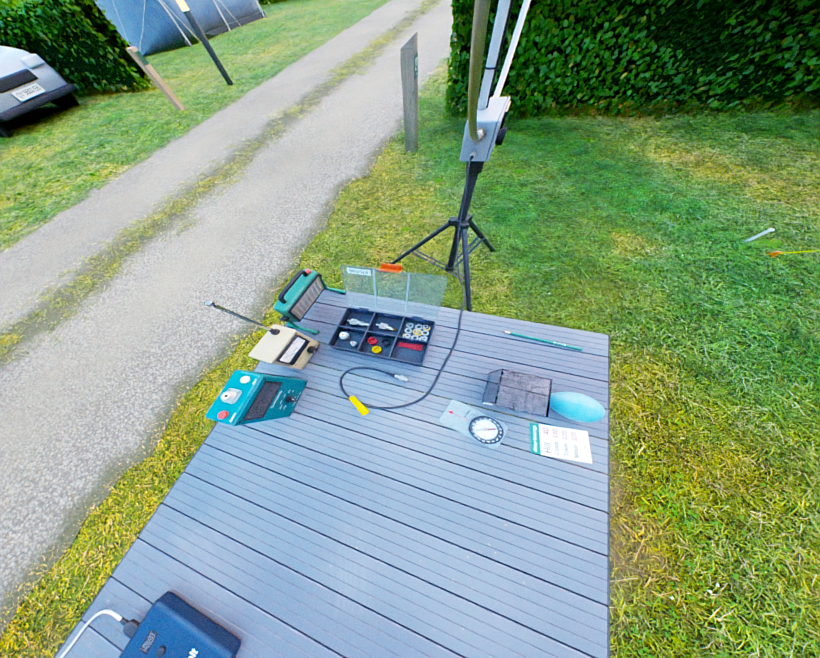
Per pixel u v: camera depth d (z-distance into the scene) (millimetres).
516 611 295
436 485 368
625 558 764
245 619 320
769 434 859
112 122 3712
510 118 2244
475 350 469
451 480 369
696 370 1012
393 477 380
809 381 939
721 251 1284
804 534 737
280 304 437
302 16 6318
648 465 872
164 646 301
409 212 1735
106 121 3757
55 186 2766
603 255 1357
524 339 468
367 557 336
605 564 305
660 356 1057
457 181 1885
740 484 811
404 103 1829
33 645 834
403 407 432
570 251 1398
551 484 352
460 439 395
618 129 1956
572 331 464
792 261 1206
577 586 299
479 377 442
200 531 375
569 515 333
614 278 1281
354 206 1872
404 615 304
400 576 323
